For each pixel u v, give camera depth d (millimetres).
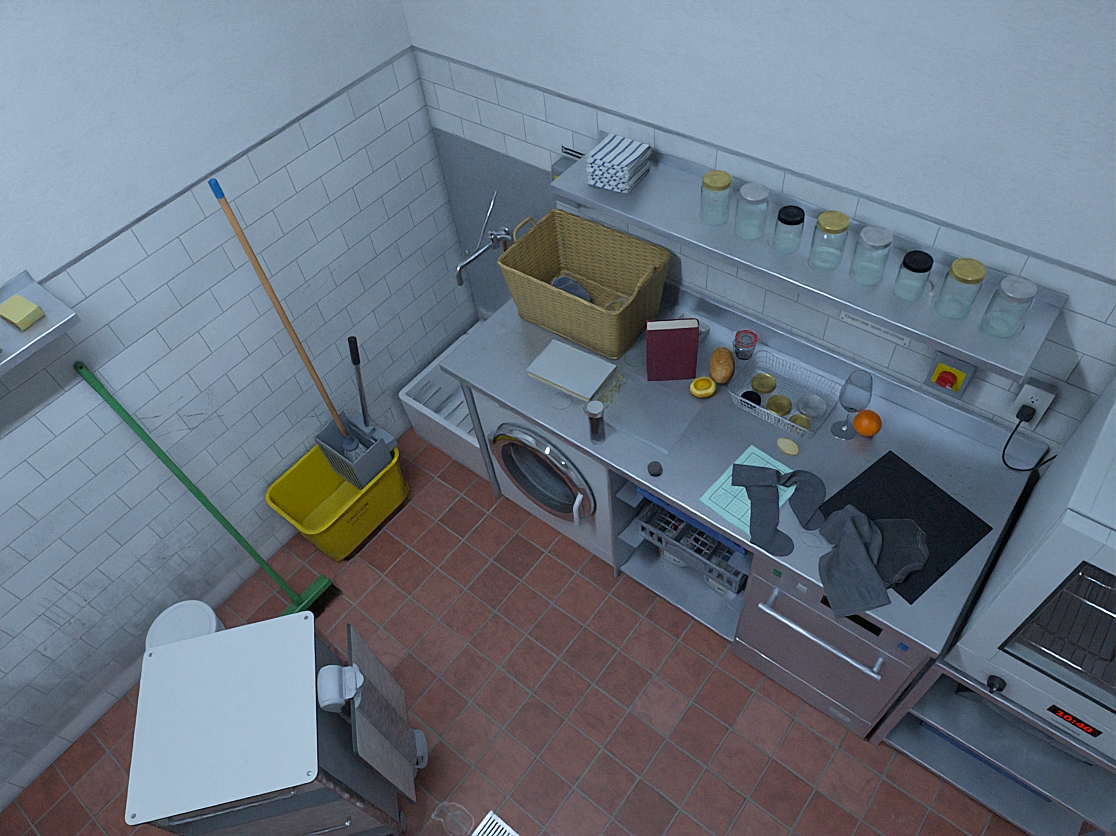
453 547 3065
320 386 2622
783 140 1859
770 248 1893
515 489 3030
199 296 2300
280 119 2246
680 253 2360
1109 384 1693
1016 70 1429
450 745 2595
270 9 2066
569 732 2584
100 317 2083
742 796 2413
